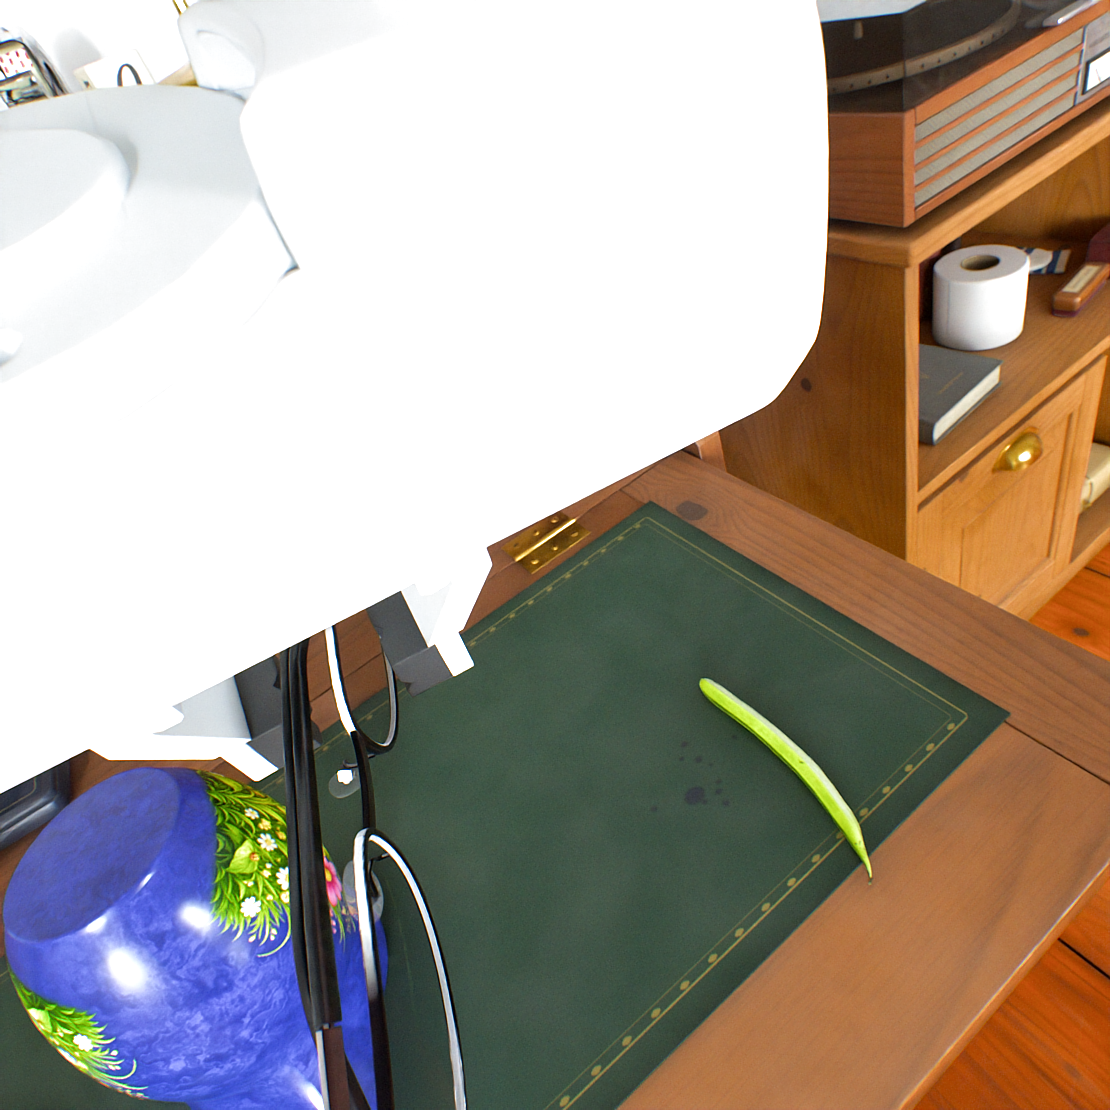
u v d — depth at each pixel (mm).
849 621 383
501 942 312
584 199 90
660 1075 263
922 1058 246
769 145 93
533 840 342
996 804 298
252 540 98
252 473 91
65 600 91
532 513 121
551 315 97
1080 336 955
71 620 93
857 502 877
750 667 380
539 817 350
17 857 423
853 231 674
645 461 127
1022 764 307
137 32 637
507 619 455
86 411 63
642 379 112
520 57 73
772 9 82
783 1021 264
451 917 326
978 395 909
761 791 329
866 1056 250
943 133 610
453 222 81
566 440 113
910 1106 247
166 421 84
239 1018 247
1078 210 1100
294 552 103
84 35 619
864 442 811
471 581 139
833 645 375
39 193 73
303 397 90
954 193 645
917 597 383
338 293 83
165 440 86
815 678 364
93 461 83
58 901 237
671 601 428
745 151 93
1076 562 1188
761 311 114
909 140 588
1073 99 692
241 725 143
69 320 63
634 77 79
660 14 77
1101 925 890
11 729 100
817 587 407
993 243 1193
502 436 106
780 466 962
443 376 95
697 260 101
